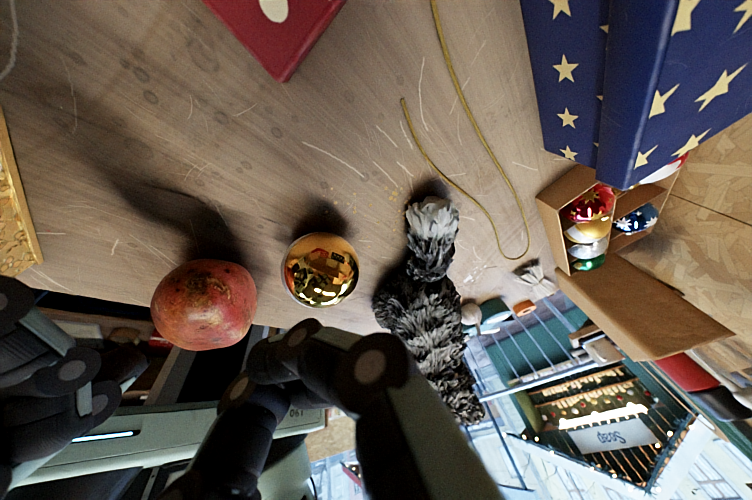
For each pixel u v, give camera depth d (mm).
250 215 172
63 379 74
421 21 106
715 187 219
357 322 384
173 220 159
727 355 399
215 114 117
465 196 209
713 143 193
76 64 88
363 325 401
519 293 462
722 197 219
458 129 155
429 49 116
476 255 298
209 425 327
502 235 275
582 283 358
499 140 169
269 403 84
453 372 248
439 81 129
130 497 364
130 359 110
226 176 144
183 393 507
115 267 179
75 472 224
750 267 244
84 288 188
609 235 281
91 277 181
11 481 63
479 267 327
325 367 57
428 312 233
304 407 91
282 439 405
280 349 74
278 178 155
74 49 85
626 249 413
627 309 304
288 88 116
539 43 114
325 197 176
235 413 73
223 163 138
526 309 503
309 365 62
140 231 159
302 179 159
